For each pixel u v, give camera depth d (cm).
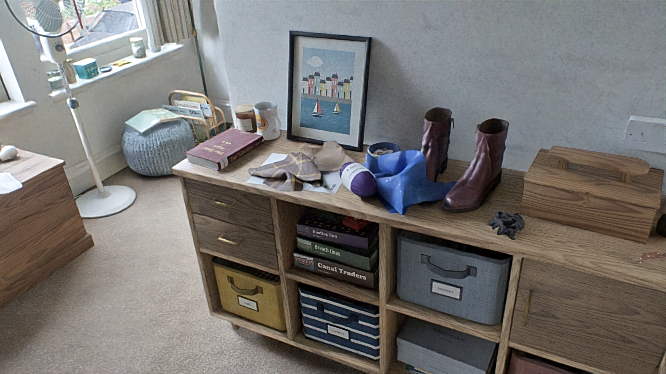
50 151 299.1
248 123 193.2
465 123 166.9
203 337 213.5
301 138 187.3
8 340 217.7
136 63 337.1
